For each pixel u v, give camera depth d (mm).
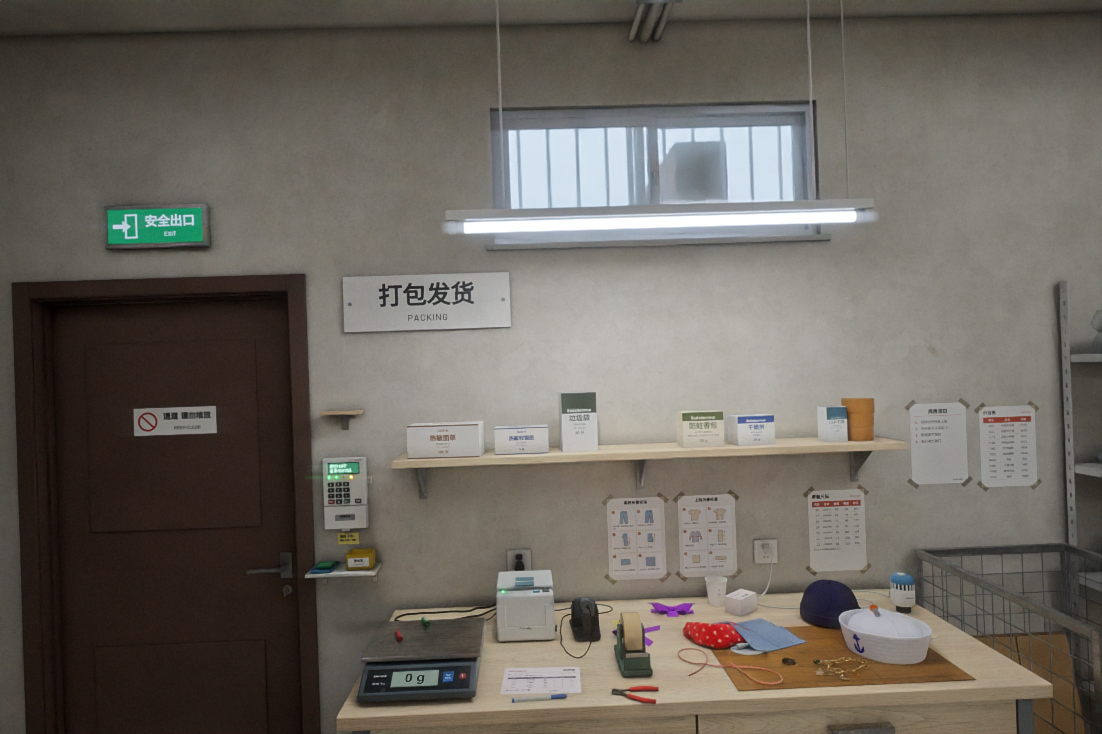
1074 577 2374
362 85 2353
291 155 2346
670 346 2376
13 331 2306
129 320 2399
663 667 1809
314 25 2325
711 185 2454
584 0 2227
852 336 2393
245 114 2342
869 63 2398
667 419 2375
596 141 2418
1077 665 2371
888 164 2398
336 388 2347
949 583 2398
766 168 2459
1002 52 2410
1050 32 2415
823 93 2393
